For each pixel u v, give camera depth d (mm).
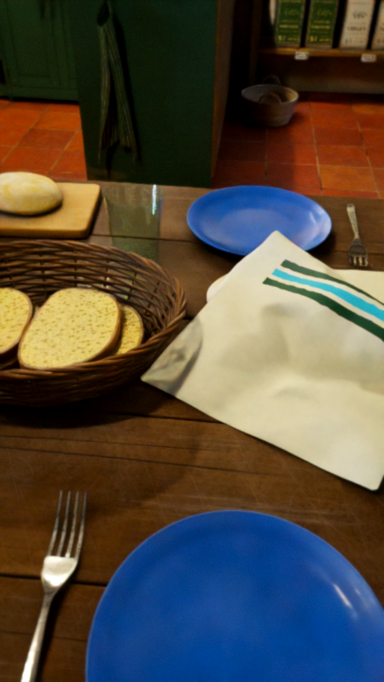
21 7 3086
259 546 440
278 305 615
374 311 588
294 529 442
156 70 2239
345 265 757
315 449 517
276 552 437
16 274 666
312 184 2661
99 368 505
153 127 2380
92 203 841
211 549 438
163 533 437
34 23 3128
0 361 568
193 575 425
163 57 2207
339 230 826
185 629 398
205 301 692
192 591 417
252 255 679
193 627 399
